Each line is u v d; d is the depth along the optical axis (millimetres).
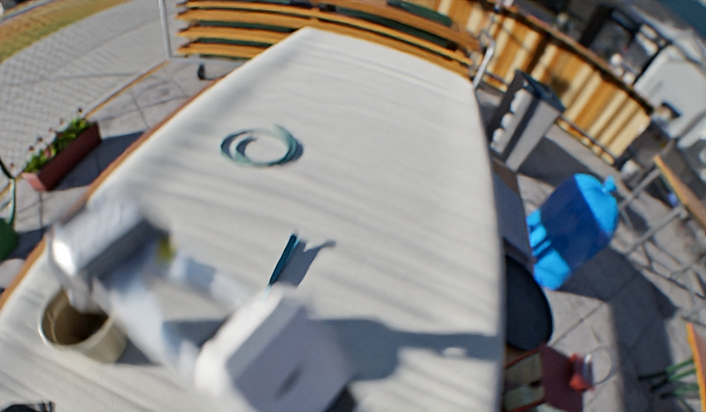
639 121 1492
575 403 449
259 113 559
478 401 350
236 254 424
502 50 1990
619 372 1218
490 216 465
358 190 477
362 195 473
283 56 689
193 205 456
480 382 358
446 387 360
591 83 1600
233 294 157
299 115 560
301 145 517
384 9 1108
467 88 713
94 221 159
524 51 1834
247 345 120
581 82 1680
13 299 395
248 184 474
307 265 419
